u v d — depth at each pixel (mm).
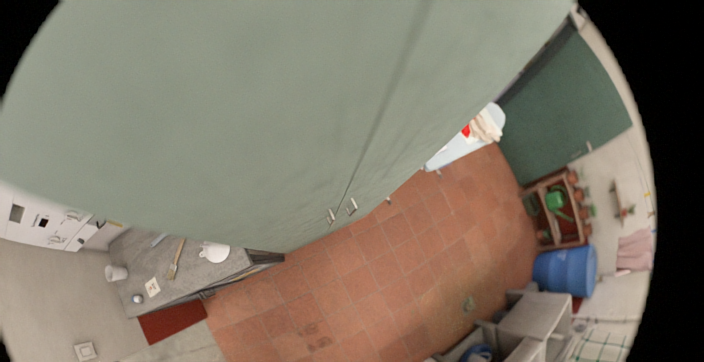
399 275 1661
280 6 69
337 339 1555
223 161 183
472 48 136
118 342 582
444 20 97
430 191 1805
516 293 1426
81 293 488
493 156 1916
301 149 235
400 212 1764
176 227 255
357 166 390
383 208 1767
